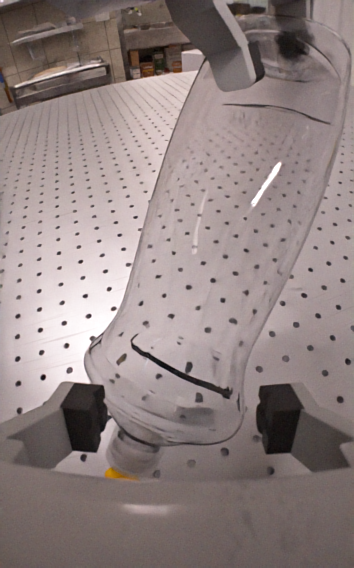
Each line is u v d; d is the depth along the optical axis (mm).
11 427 67
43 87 1081
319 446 69
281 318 252
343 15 628
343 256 293
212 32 90
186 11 84
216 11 79
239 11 4403
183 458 187
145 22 4508
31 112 741
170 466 184
